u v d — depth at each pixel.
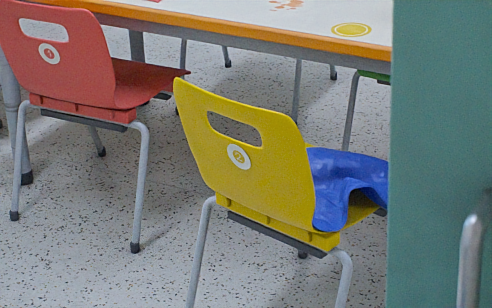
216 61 3.122
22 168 2.478
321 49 1.890
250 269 2.151
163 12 2.031
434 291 0.736
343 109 2.799
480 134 0.668
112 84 2.097
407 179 0.707
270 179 1.670
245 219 1.849
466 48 0.648
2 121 2.814
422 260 0.729
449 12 0.643
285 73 3.024
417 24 0.656
